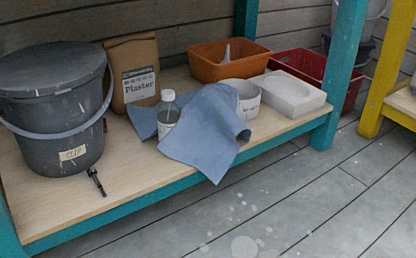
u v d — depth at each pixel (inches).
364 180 43.83
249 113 39.86
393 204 40.03
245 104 38.88
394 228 36.71
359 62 63.19
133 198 29.89
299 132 43.08
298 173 44.76
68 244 33.73
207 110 34.54
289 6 62.05
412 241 34.99
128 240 34.78
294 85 45.77
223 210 38.94
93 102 28.89
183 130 34.46
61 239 27.79
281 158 47.35
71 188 29.64
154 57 38.67
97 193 29.33
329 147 49.90
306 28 68.64
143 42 37.85
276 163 46.38
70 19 39.79
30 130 26.74
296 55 66.78
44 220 26.32
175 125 33.75
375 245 34.74
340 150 49.36
